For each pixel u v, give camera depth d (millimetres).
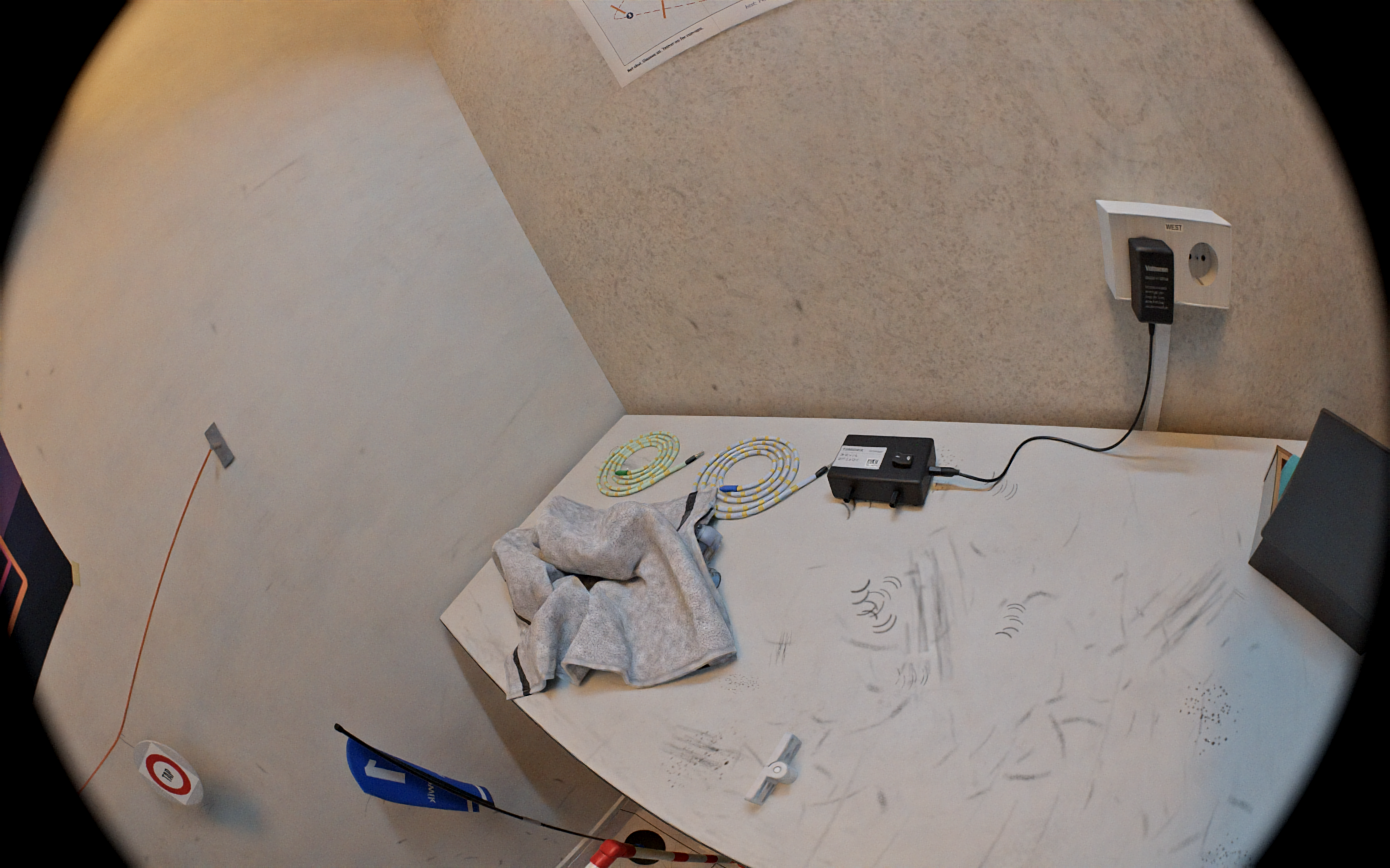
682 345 664
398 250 521
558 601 425
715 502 538
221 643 285
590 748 327
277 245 364
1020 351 372
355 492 500
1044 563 275
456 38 420
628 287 642
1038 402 389
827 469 492
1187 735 79
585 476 717
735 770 269
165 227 189
